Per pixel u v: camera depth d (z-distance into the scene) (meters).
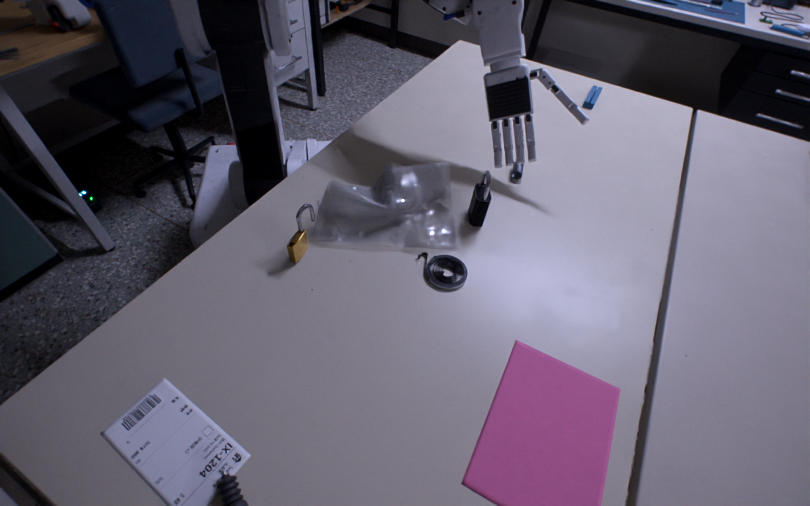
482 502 0.420
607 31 2.271
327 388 0.488
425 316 0.562
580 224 0.703
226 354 0.508
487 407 0.485
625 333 0.564
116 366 0.489
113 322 0.527
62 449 0.428
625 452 0.461
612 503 0.427
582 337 0.556
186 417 0.456
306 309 0.558
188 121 2.181
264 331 0.532
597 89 1.005
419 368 0.512
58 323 1.367
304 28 1.971
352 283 0.591
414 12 2.755
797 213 0.760
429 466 0.439
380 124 0.868
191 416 0.457
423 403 0.483
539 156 0.828
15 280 1.365
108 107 1.422
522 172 0.766
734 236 0.708
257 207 0.681
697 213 0.742
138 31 1.215
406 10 2.774
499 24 0.640
